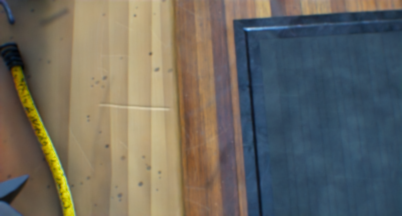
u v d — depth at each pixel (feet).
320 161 4.750
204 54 5.012
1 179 1.872
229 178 4.752
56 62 1.963
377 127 4.799
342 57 4.956
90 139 1.895
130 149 1.884
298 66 4.944
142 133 1.895
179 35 5.060
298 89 4.900
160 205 1.838
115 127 1.902
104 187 1.857
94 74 1.948
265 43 5.005
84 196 1.851
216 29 5.063
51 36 1.986
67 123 1.910
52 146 1.875
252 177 4.747
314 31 5.018
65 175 1.869
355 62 4.939
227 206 4.699
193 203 4.712
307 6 5.091
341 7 5.081
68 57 1.965
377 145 4.767
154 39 1.971
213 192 4.729
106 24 1.990
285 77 4.928
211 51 5.016
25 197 1.856
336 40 4.994
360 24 5.022
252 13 5.090
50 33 1.989
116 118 1.910
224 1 5.124
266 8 5.097
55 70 1.956
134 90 1.931
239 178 4.750
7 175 1.875
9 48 1.927
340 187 4.694
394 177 4.700
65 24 1.995
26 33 1.992
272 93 4.898
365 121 4.818
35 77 1.952
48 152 1.861
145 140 1.889
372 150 4.758
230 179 4.750
